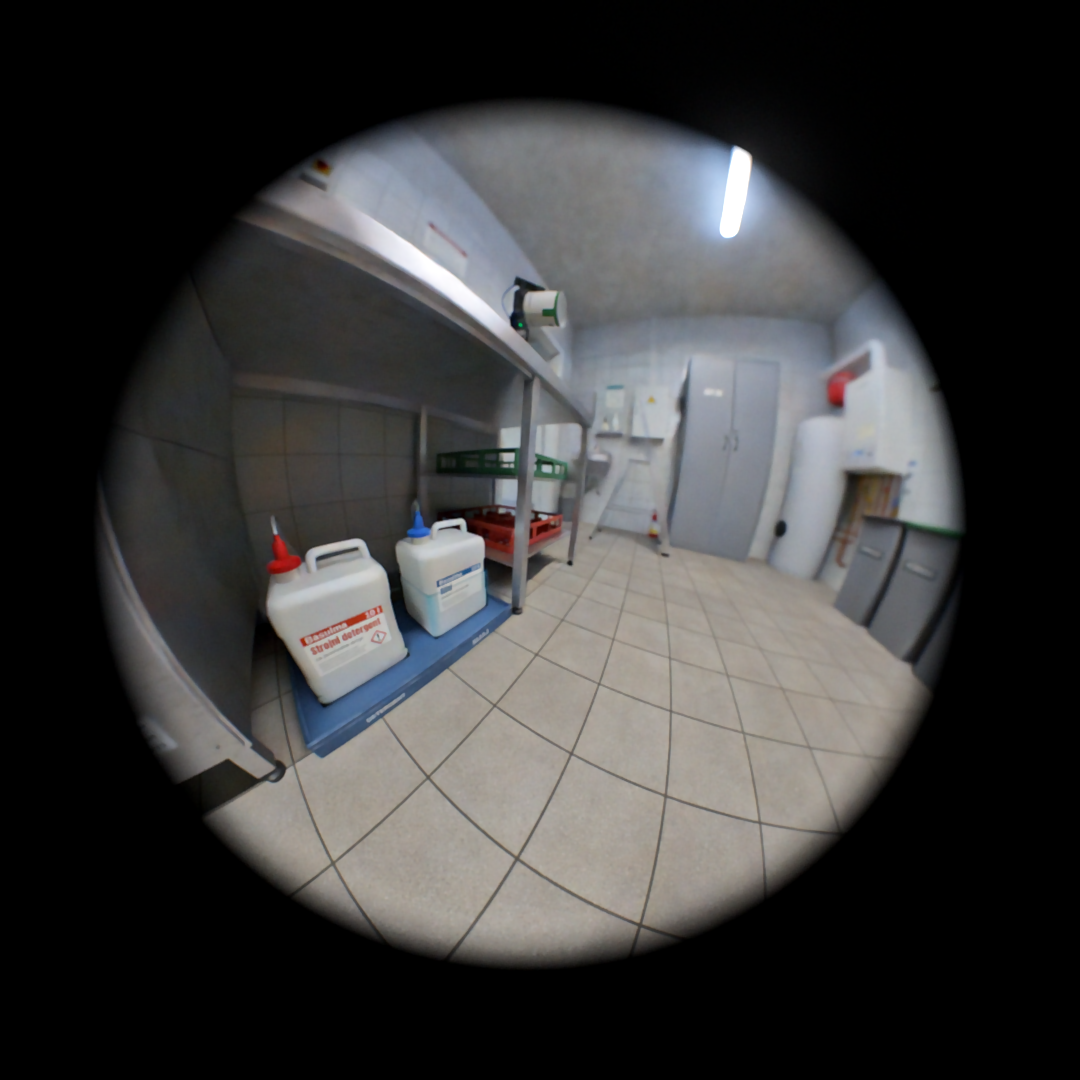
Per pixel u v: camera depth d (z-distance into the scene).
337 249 0.094
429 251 0.553
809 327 0.718
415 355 0.423
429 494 1.053
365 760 0.220
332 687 0.270
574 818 0.182
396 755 0.247
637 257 0.901
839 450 0.708
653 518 2.004
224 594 0.185
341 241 0.088
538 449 2.298
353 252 0.108
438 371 0.525
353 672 0.311
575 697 0.420
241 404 0.302
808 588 0.879
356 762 0.211
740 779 0.176
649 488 2.080
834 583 0.833
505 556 0.744
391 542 0.914
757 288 0.726
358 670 0.320
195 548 0.129
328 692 0.263
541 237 0.858
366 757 0.226
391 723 0.304
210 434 0.177
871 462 0.461
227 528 0.247
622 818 0.174
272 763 0.126
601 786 0.229
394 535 0.922
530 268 1.139
